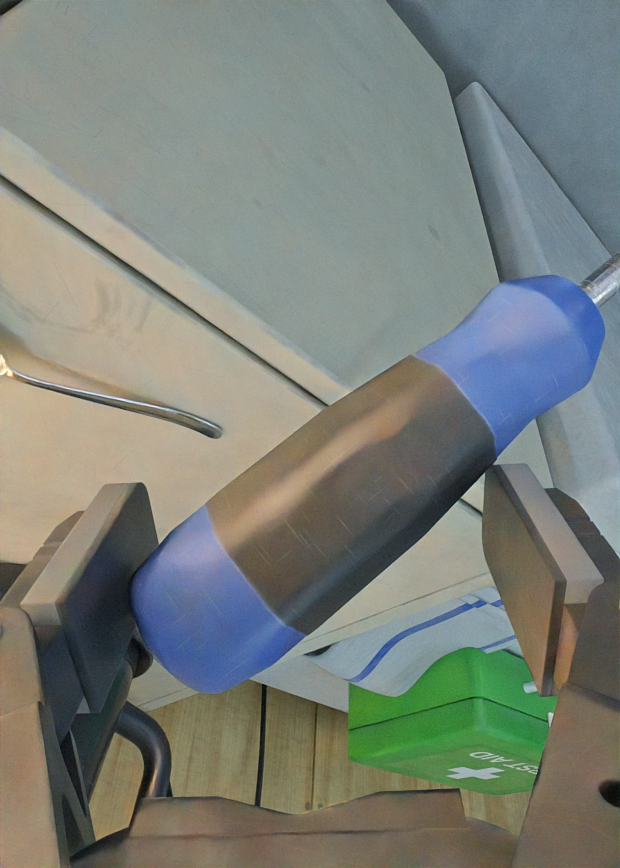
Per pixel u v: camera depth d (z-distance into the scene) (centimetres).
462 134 86.1
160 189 22.8
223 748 73.2
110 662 9.6
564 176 107.8
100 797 60.9
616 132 101.5
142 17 28.4
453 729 55.4
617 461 42.2
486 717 54.3
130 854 5.1
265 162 30.6
